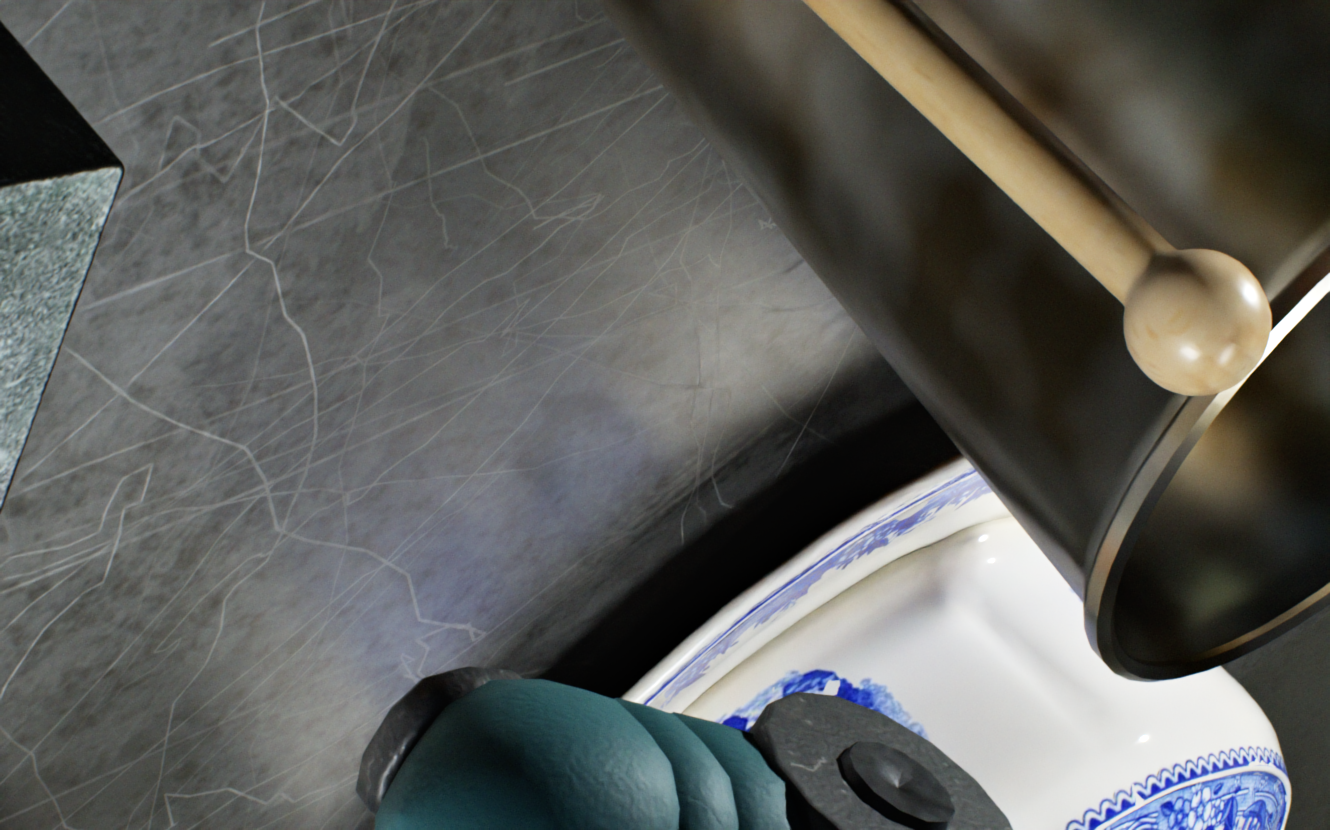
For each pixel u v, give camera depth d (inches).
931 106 12.41
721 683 21.54
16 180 12.60
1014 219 13.40
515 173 16.69
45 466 15.88
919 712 21.51
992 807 6.74
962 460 21.10
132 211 14.96
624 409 19.05
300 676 18.82
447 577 19.10
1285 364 15.55
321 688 19.07
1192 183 13.01
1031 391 13.47
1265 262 12.81
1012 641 22.01
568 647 20.68
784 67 14.15
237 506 17.19
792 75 14.12
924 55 12.42
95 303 15.25
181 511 16.89
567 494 19.32
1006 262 13.44
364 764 6.35
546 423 18.60
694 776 6.25
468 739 6.15
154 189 14.95
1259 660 29.34
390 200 16.17
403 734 6.28
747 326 19.29
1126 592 14.59
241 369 16.36
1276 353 15.57
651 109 17.07
